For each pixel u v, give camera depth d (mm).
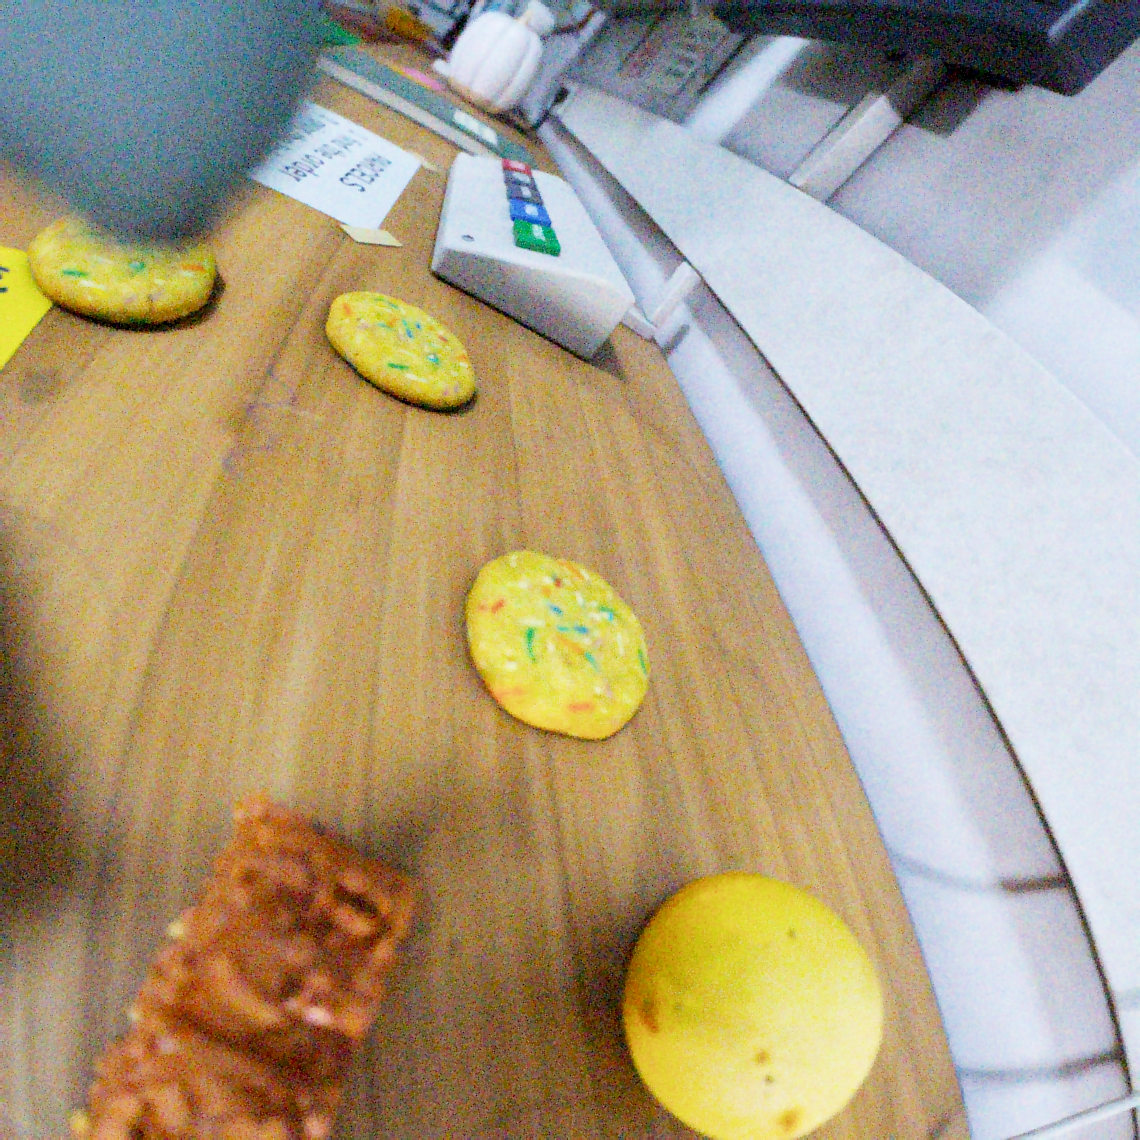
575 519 202
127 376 112
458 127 488
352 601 121
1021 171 217
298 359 156
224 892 60
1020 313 216
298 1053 56
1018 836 173
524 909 103
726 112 494
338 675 108
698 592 229
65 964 51
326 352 167
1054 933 149
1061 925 148
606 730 140
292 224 203
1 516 76
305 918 65
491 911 99
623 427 287
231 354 139
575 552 189
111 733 74
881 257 261
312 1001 59
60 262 102
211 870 73
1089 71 118
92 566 86
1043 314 205
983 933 171
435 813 104
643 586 204
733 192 395
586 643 148
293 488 128
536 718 128
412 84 537
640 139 593
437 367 186
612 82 883
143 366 117
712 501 305
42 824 60
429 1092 71
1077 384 189
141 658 84
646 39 809
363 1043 71
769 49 454
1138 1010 98
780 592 305
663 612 202
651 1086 82
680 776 155
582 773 134
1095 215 182
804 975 81
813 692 244
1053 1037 132
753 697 207
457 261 250
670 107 618
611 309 285
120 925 60
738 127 466
